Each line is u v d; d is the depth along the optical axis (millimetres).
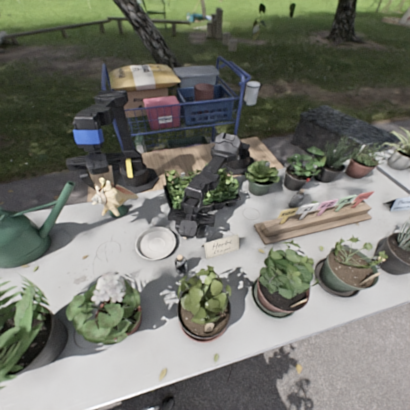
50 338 468
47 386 504
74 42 5261
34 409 478
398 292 658
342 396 1005
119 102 743
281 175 1015
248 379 1044
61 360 537
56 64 4141
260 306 624
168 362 537
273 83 3611
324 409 975
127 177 1021
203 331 504
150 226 812
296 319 605
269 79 3733
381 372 1066
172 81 1412
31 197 1824
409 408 980
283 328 590
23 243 650
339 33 5519
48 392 497
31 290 471
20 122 2655
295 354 1112
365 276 596
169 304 628
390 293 656
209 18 7460
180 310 534
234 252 743
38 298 472
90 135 536
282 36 5948
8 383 506
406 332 1184
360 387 1028
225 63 1507
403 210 879
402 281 681
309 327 592
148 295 644
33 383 507
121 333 441
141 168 1033
